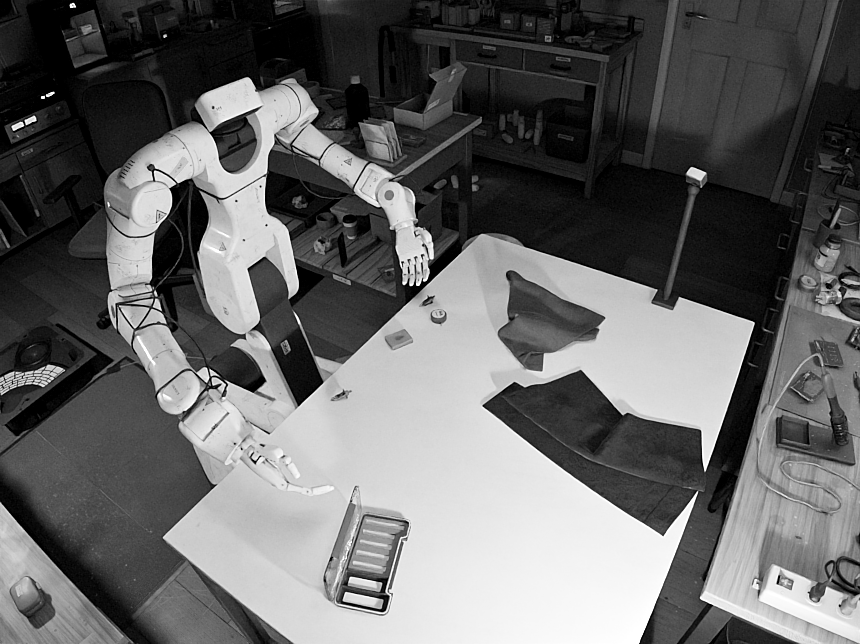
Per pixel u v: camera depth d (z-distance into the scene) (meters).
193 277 2.668
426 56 4.265
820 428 1.155
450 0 3.686
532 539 1.044
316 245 2.634
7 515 1.132
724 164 3.513
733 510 1.040
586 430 1.212
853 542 0.966
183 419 1.060
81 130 3.450
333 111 2.456
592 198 3.522
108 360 2.573
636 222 3.301
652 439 1.195
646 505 1.080
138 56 3.299
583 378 1.339
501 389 1.328
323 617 0.944
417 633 0.921
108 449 2.183
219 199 1.229
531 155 3.578
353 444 1.224
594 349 1.416
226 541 1.055
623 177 3.724
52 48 3.123
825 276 1.570
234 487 1.147
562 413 1.246
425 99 2.408
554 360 1.392
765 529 1.004
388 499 1.120
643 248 3.100
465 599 0.963
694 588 1.700
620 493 1.104
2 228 3.309
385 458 1.194
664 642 1.582
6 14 2.821
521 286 1.569
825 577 0.922
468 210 2.595
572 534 1.048
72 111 3.381
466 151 2.402
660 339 1.433
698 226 3.256
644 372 1.350
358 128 2.114
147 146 1.067
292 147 1.610
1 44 3.029
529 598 0.960
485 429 1.243
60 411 2.339
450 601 0.961
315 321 2.733
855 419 1.177
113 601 1.712
